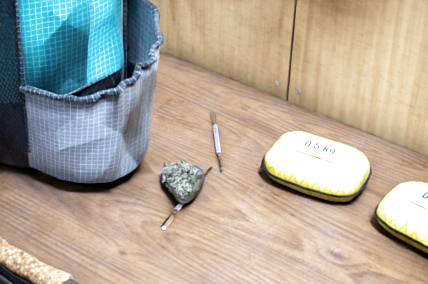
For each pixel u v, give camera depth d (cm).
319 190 117.2
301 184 118.0
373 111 129.4
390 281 107.3
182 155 125.5
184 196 114.8
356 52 126.2
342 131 131.3
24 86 109.7
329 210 117.3
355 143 129.1
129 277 106.5
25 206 115.8
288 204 118.0
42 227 112.8
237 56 139.1
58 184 119.5
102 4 110.3
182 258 109.4
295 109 135.3
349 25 124.7
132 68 120.8
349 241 112.7
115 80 119.5
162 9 143.2
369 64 125.9
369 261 110.0
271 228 114.2
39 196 117.5
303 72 133.3
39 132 113.1
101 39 114.1
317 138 121.9
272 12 131.2
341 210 117.4
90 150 112.2
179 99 136.3
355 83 128.9
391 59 123.4
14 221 113.4
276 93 138.2
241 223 114.8
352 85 129.3
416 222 109.9
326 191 116.9
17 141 114.9
